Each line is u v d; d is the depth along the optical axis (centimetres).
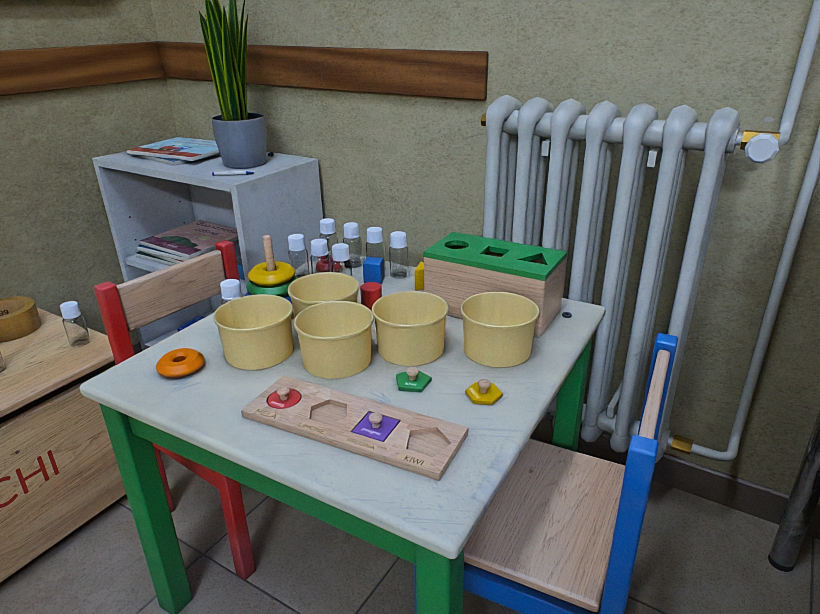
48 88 142.0
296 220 146.2
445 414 78.4
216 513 127.9
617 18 103.2
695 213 94.9
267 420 76.6
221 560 117.2
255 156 139.5
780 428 115.9
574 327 98.5
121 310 106.9
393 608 107.3
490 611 106.4
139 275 168.3
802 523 107.7
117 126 159.4
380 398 81.8
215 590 111.3
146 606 108.9
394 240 113.9
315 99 143.6
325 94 141.5
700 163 105.1
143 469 93.1
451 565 63.7
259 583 112.4
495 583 83.7
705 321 115.3
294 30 139.1
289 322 90.0
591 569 80.6
